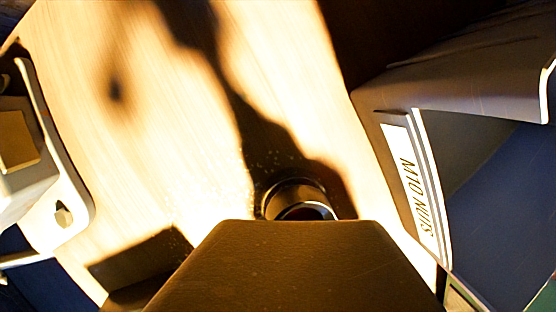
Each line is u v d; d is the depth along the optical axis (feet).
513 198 0.407
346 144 0.510
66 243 0.462
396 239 0.600
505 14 0.323
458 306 0.533
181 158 0.466
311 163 0.508
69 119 0.400
